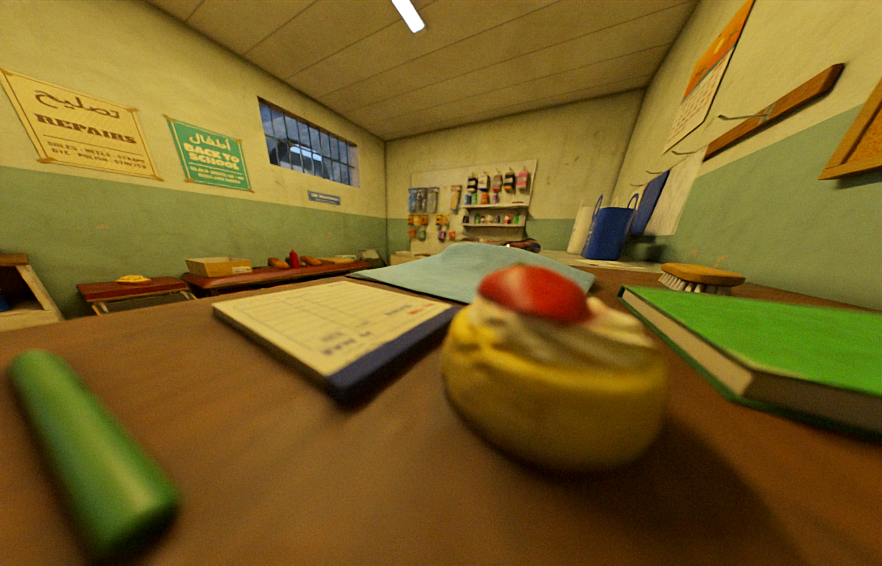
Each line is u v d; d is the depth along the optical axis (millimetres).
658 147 1024
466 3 1038
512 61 1365
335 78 1587
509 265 283
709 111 672
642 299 184
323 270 1836
